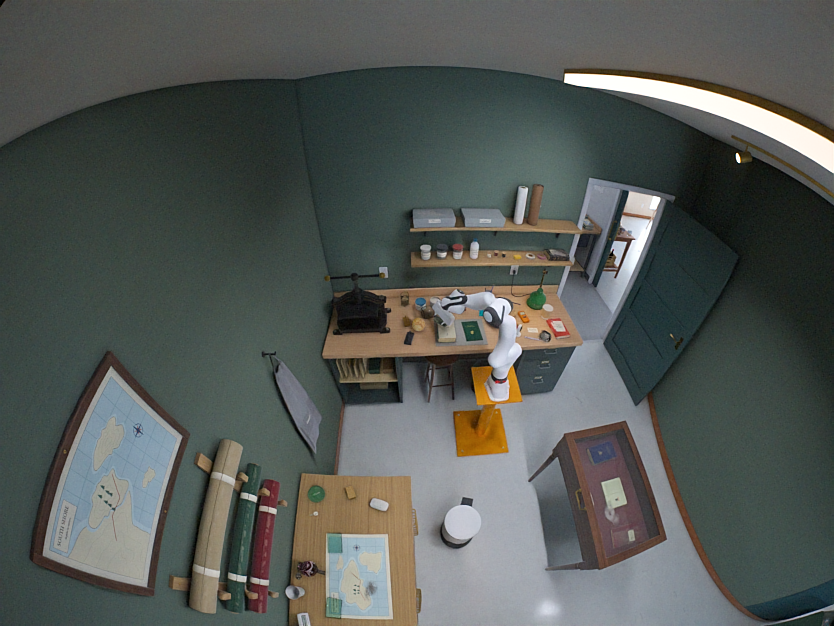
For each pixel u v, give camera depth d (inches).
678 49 9.93
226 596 19.75
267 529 36.89
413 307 105.49
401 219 89.91
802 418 28.70
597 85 32.19
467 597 62.65
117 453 16.30
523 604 58.87
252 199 47.48
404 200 85.59
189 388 30.35
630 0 6.59
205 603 16.99
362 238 93.68
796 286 34.29
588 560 45.61
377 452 100.98
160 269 25.77
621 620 46.38
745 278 56.43
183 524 22.76
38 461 7.12
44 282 10.08
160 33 7.00
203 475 29.61
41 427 8.43
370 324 96.25
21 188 5.90
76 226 13.02
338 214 87.27
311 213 82.54
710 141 62.85
